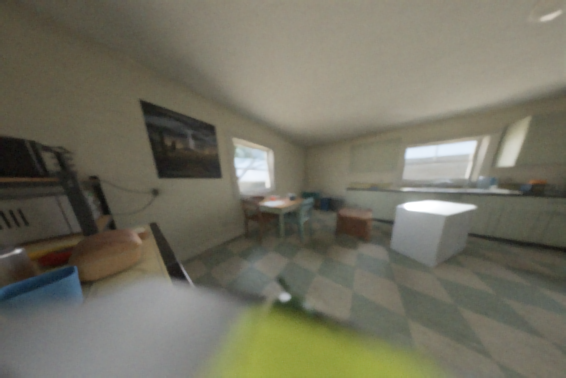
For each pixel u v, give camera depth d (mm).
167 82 1075
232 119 1608
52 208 494
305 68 997
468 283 958
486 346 604
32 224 467
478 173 1845
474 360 559
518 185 1675
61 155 640
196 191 1342
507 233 1478
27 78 643
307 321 58
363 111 1664
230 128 1597
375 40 802
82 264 256
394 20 702
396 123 2059
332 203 3070
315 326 59
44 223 484
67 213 520
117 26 704
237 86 1175
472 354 578
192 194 1314
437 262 1172
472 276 1023
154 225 615
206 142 1376
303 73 1044
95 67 795
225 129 1543
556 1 537
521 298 834
